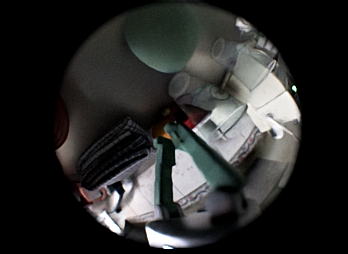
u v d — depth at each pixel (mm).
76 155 67
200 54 114
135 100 109
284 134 260
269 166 176
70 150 53
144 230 226
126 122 113
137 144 109
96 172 73
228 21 54
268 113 208
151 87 112
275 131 233
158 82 113
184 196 335
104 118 87
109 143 95
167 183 71
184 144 66
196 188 336
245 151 329
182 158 393
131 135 122
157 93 131
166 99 163
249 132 350
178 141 74
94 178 68
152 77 99
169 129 87
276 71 139
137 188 386
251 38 135
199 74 169
